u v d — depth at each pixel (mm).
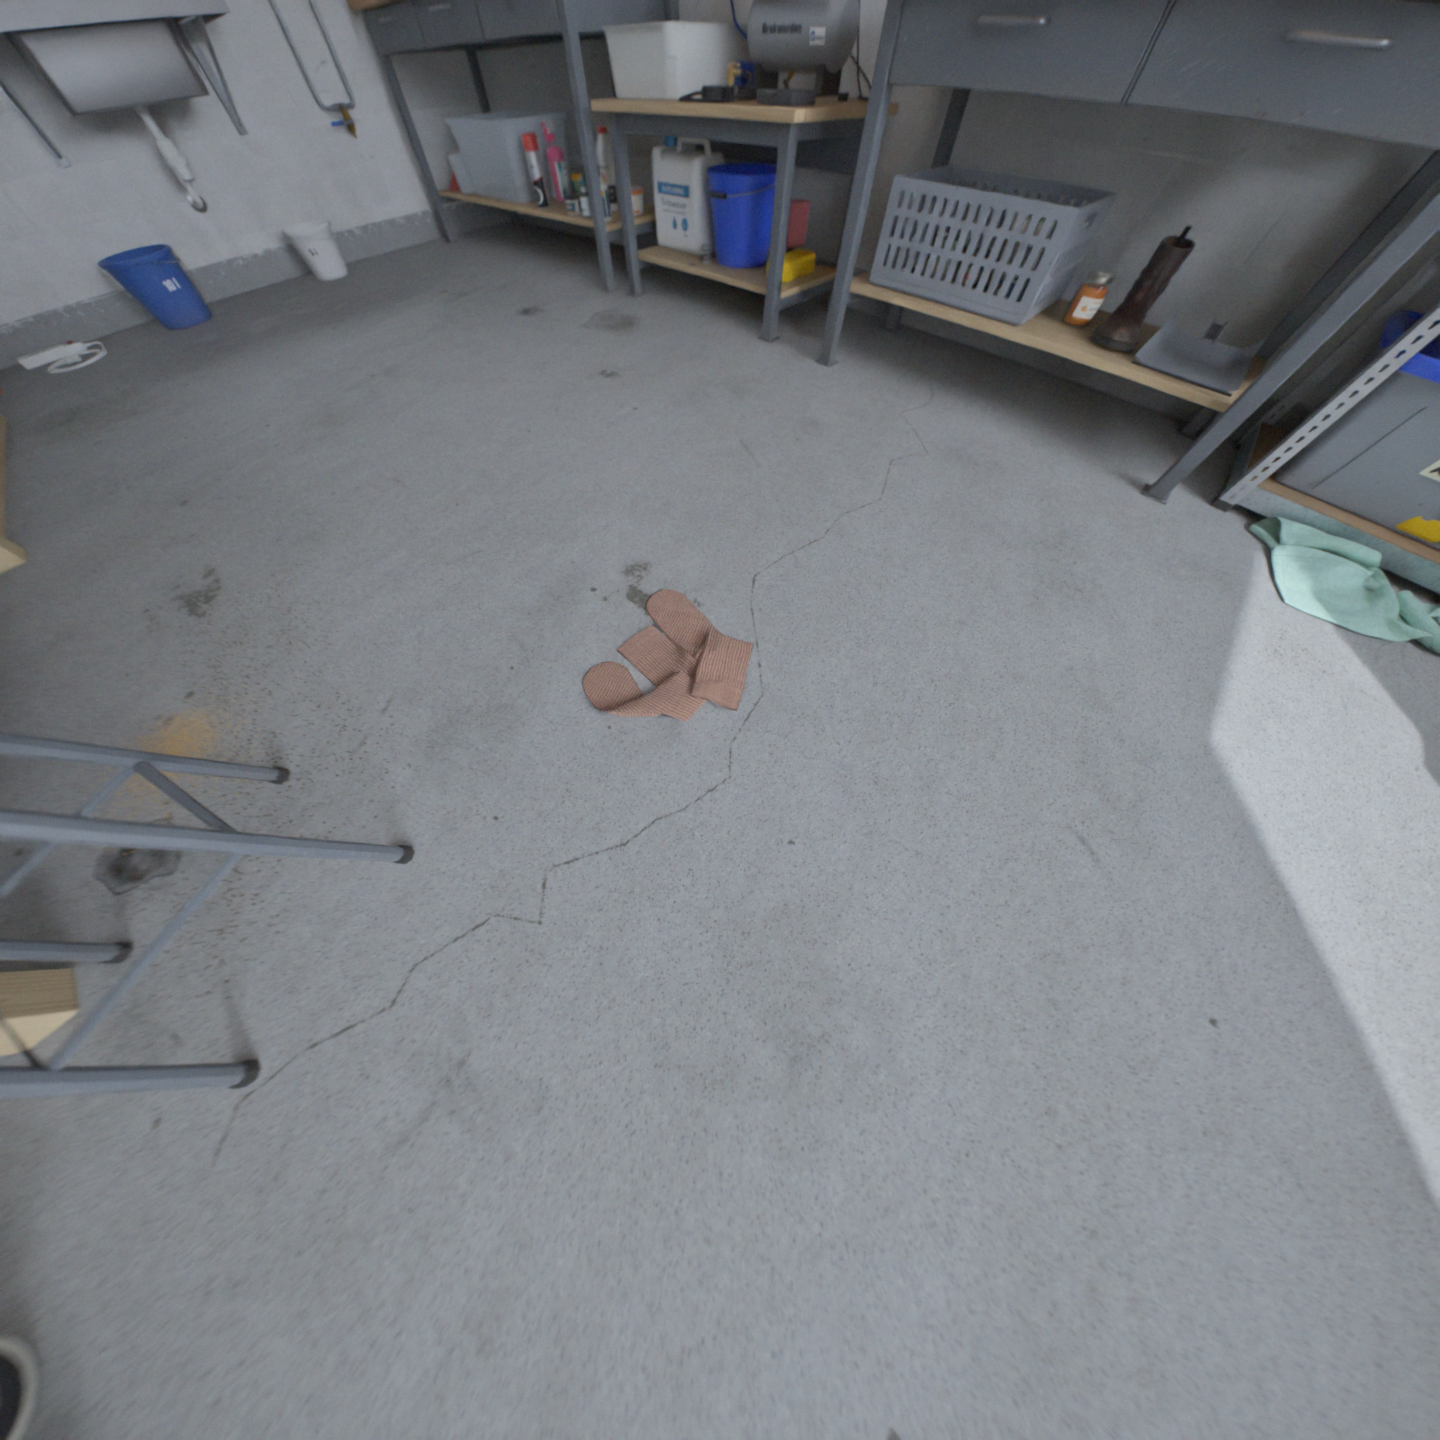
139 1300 360
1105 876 566
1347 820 595
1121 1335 349
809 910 554
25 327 1619
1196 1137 421
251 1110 442
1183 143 913
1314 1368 327
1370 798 611
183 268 1841
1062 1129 431
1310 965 500
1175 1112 433
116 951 508
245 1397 331
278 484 1082
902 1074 462
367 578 886
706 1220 402
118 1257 375
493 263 2105
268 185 1869
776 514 976
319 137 1885
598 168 1555
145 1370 336
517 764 665
